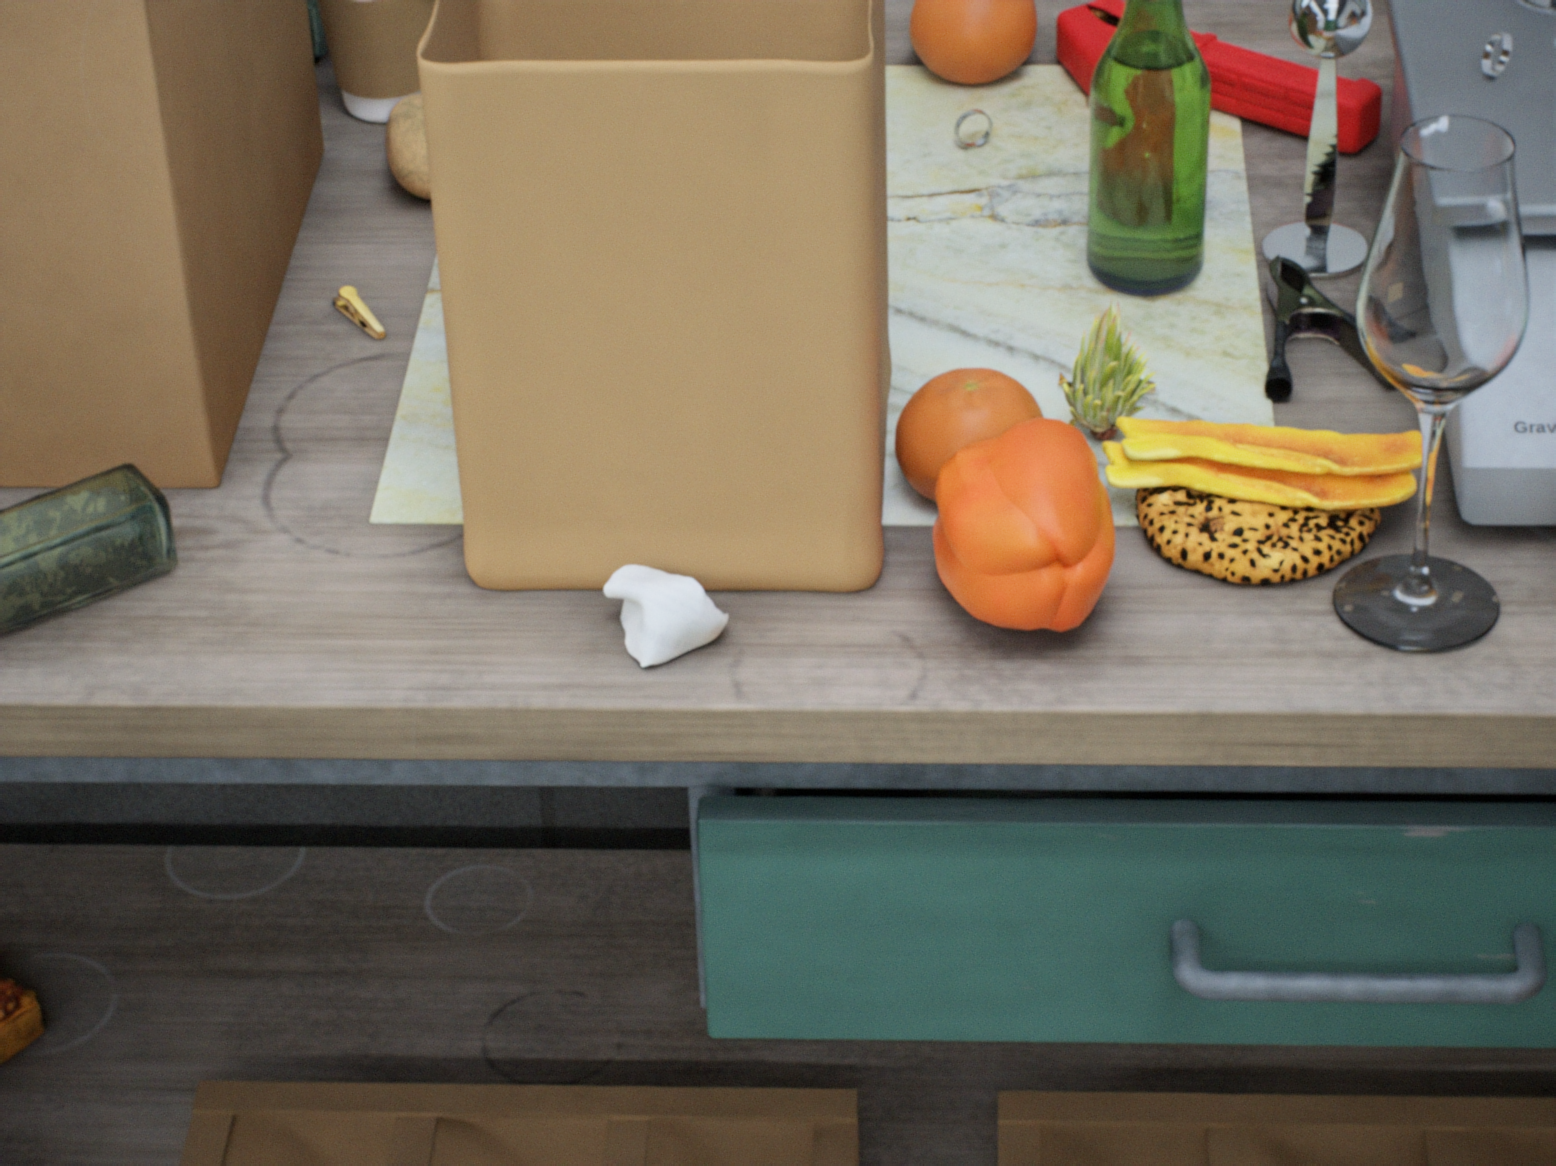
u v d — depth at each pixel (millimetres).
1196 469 1484
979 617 1420
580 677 1425
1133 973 1503
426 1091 2110
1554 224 1491
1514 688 1402
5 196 1461
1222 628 1439
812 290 1383
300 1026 2269
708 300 1389
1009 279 1662
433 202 1374
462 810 2585
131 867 2400
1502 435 1461
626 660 1433
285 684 1426
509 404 1420
